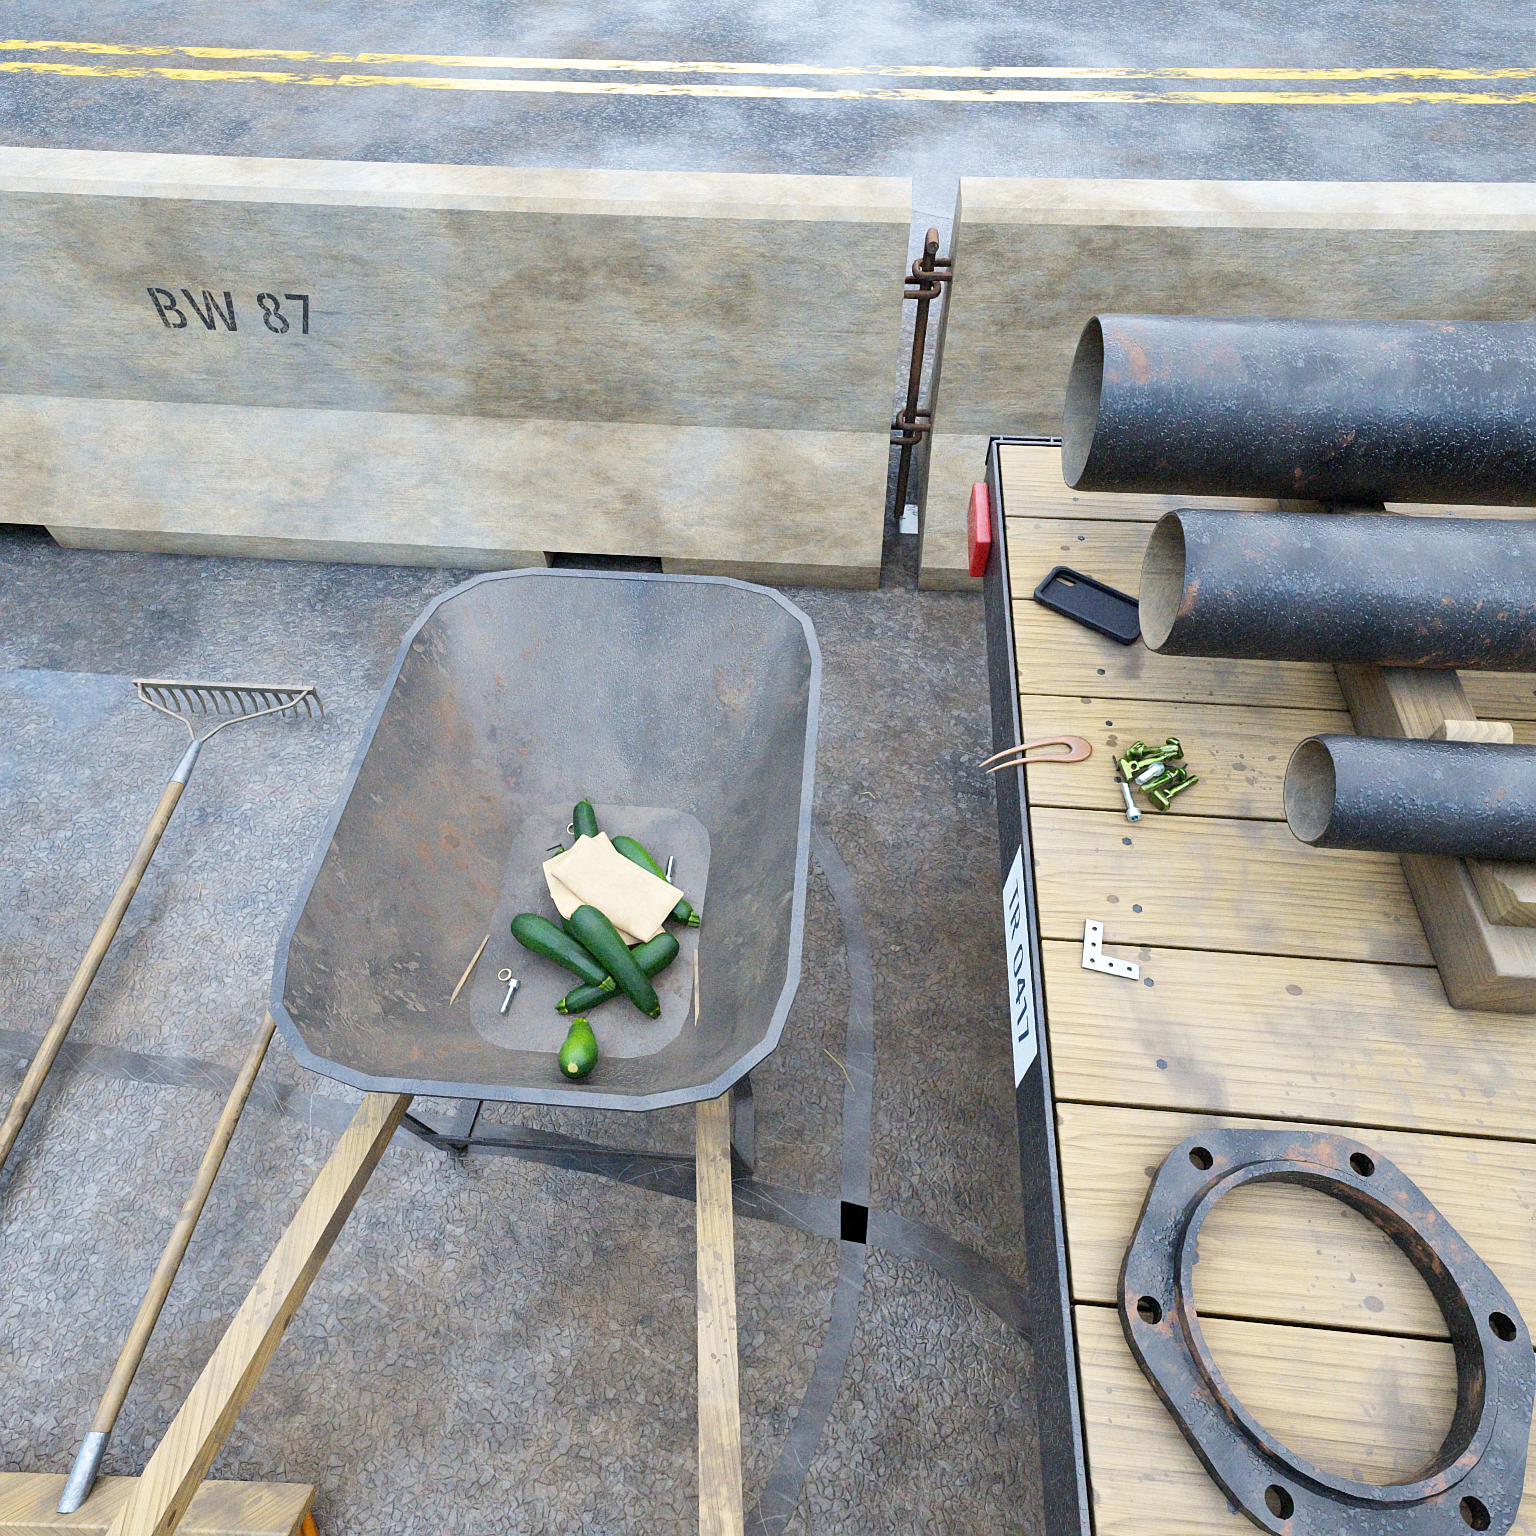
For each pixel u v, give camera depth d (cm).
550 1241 161.3
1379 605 110.4
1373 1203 91.4
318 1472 144.0
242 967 190.5
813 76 439.0
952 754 218.5
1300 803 109.7
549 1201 164.8
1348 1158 94.5
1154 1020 105.3
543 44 463.8
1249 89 422.9
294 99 429.3
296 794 214.3
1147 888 114.8
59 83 439.5
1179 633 114.5
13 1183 168.1
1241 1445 81.5
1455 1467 79.1
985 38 461.3
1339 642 113.5
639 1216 163.3
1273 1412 85.0
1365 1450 83.4
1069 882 115.4
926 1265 158.5
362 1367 151.4
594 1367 150.9
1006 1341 152.2
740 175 207.2
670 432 236.9
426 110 422.1
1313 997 106.7
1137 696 131.9
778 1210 163.4
